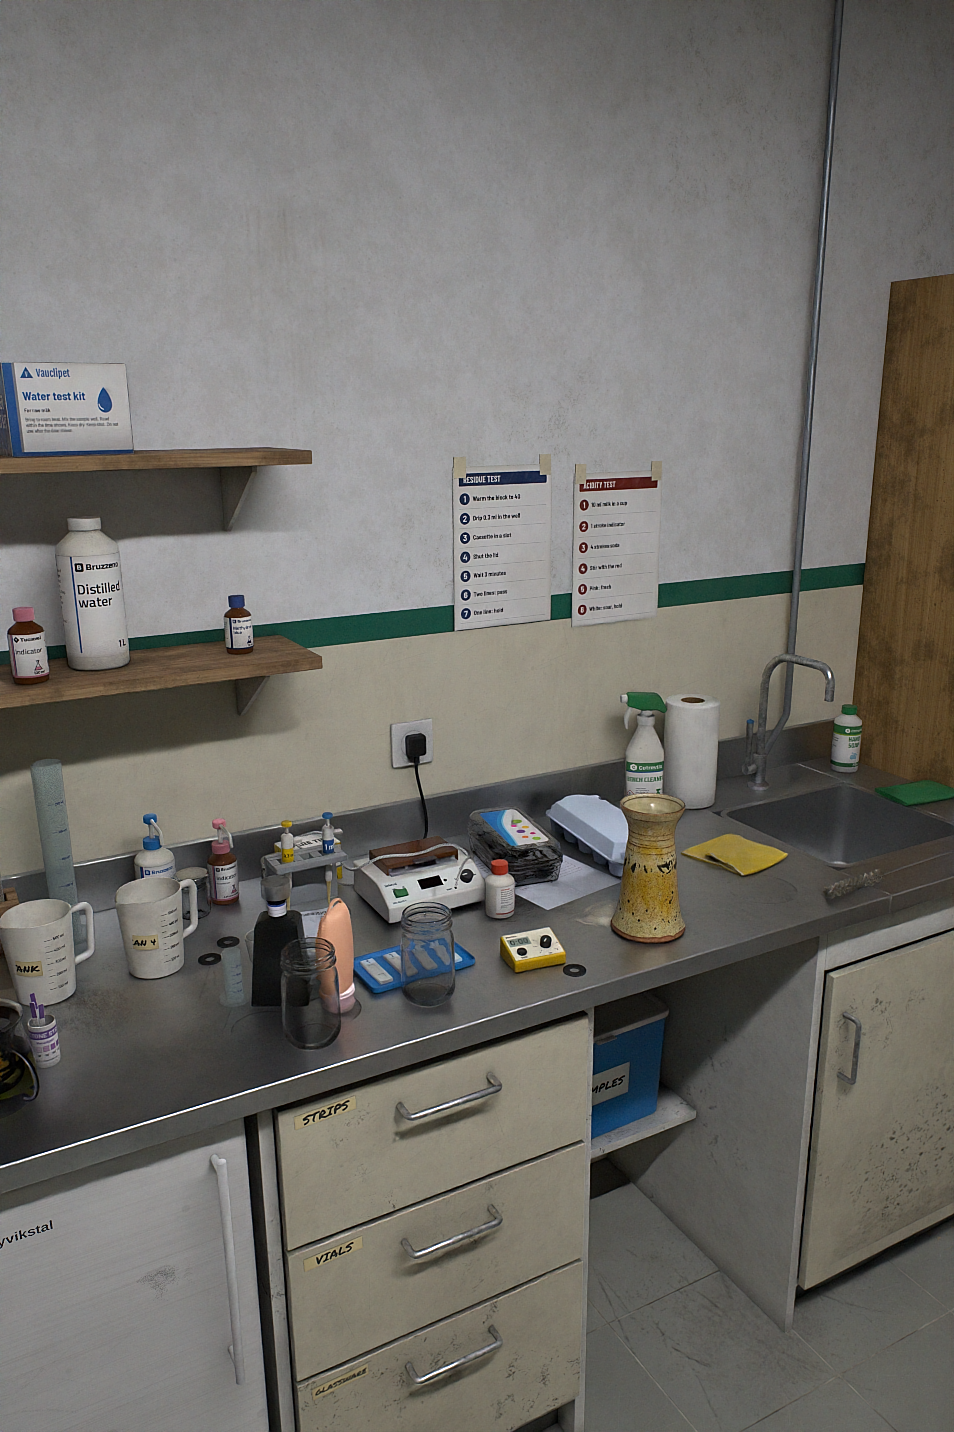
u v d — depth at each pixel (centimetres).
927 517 231.8
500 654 207.3
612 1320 209.6
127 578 170.6
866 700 253.7
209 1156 135.6
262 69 162.1
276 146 165.7
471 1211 157.4
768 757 246.5
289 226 169.4
